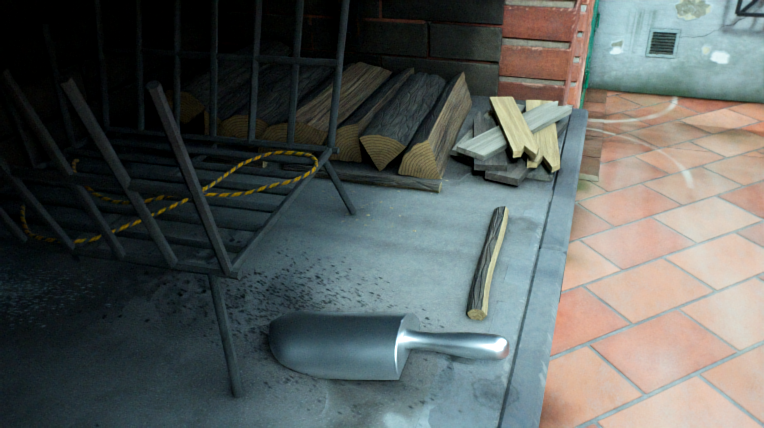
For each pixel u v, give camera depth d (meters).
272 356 0.564
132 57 1.067
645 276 2.109
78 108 0.385
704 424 1.560
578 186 2.686
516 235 0.742
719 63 3.493
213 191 0.854
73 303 0.641
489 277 0.652
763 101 3.513
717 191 2.621
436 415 0.507
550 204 0.808
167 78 1.163
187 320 0.611
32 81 0.885
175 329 0.600
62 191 0.863
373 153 0.886
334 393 0.527
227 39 1.281
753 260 2.176
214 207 0.815
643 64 3.629
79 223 0.573
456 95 1.037
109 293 0.653
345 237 0.744
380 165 0.894
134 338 0.588
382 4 1.138
